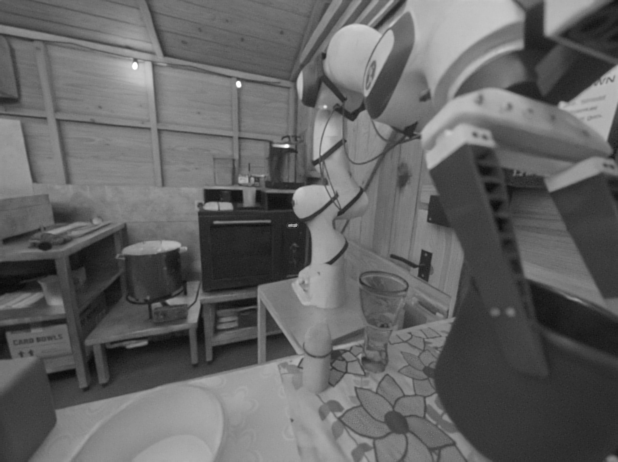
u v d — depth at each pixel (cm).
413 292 77.0
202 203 198.0
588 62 12.5
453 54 17.2
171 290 153.5
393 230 92.0
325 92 58.8
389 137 89.7
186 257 202.7
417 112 27.8
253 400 30.1
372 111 29.5
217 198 188.0
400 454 24.8
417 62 23.2
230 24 151.5
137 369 150.3
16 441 21.0
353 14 110.2
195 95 184.7
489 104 13.8
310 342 29.9
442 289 68.8
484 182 12.4
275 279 160.7
